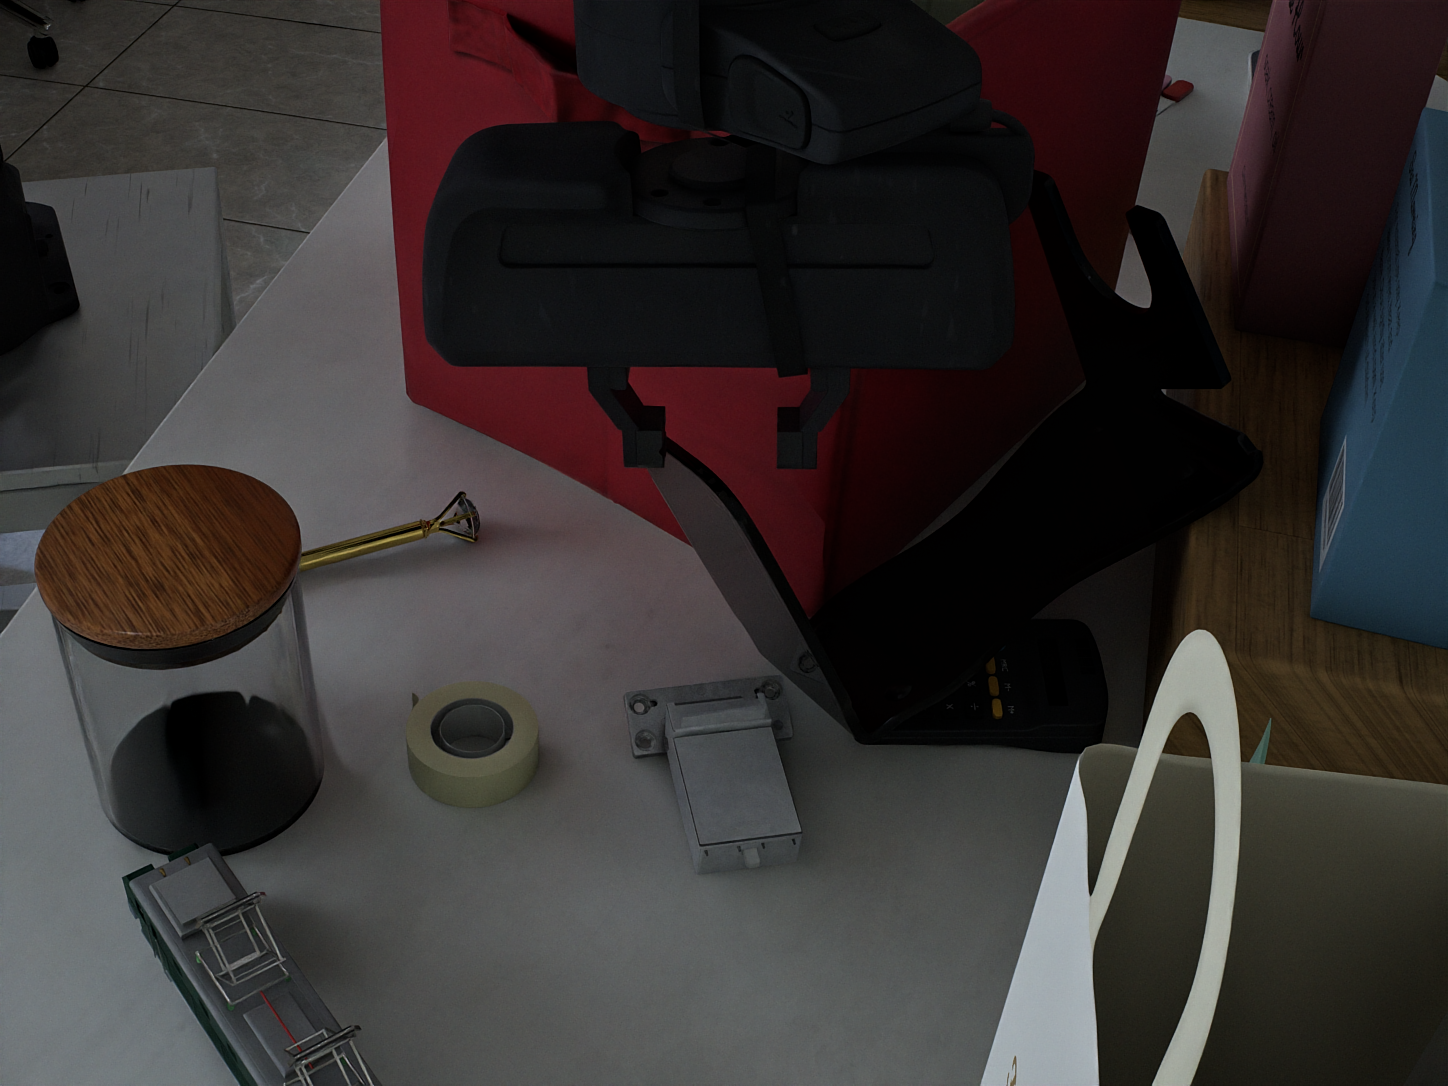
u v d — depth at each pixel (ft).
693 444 2.704
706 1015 2.244
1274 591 2.401
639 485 2.847
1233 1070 1.903
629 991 2.266
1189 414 2.576
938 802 2.508
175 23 9.600
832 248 1.954
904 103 1.676
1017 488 2.701
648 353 2.038
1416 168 2.271
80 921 2.308
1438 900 1.679
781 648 2.504
